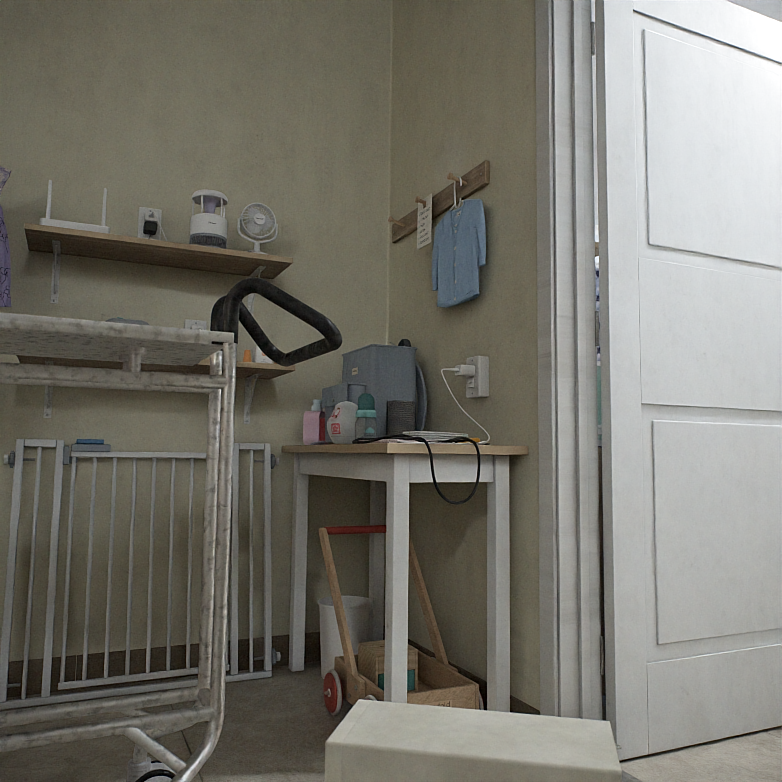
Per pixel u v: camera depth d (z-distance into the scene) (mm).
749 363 1969
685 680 1777
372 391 2198
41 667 2116
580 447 1739
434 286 2254
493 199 2055
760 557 1928
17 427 2148
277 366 2196
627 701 1696
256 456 2447
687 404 1858
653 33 1920
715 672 1822
